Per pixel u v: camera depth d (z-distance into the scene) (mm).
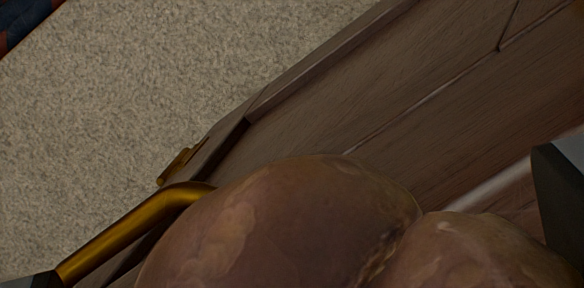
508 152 344
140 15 999
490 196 336
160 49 1006
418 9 755
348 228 120
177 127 1032
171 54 1005
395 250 119
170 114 1029
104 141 1060
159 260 129
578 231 112
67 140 1071
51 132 1073
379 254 120
